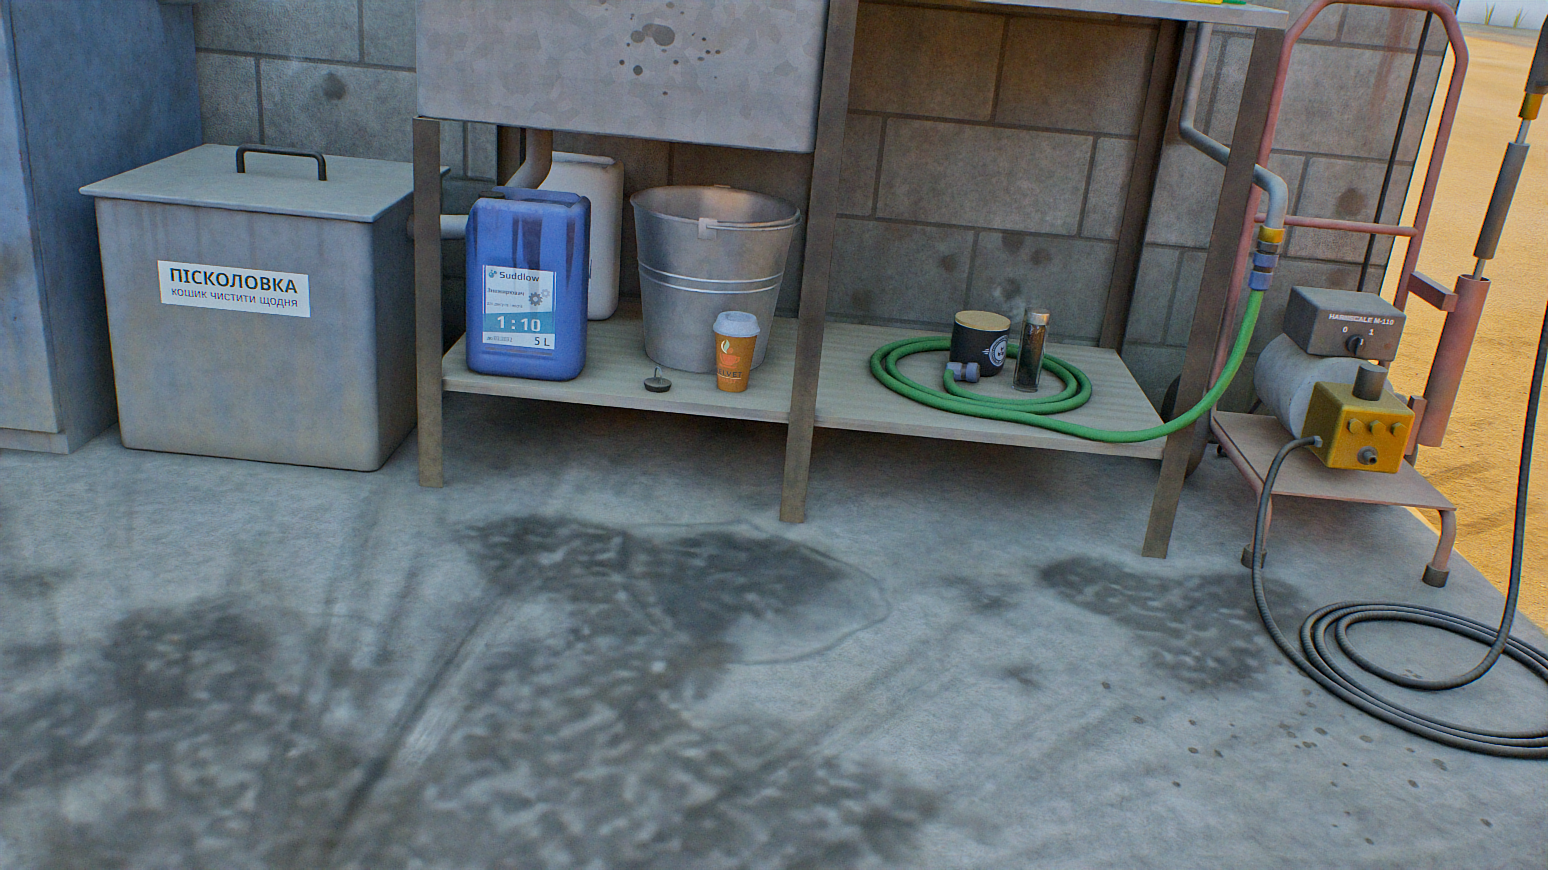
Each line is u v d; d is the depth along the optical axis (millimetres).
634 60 1858
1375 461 2054
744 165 2475
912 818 1440
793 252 2535
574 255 2021
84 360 2144
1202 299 1950
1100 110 2407
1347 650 1863
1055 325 2565
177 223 2011
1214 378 2385
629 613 1803
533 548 1958
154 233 2019
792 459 2079
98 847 1287
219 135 2502
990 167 2455
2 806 1331
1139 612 1936
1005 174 2458
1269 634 1907
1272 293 2520
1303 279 2507
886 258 2531
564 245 2006
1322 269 2498
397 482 2134
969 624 1858
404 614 1750
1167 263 2509
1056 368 2344
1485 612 2035
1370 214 2454
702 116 1883
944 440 2526
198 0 2276
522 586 1848
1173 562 2106
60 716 1478
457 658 1661
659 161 2479
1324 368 2158
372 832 1343
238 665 1604
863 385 2211
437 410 2076
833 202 1921
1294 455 2228
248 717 1506
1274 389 2264
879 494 2258
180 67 2371
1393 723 1698
